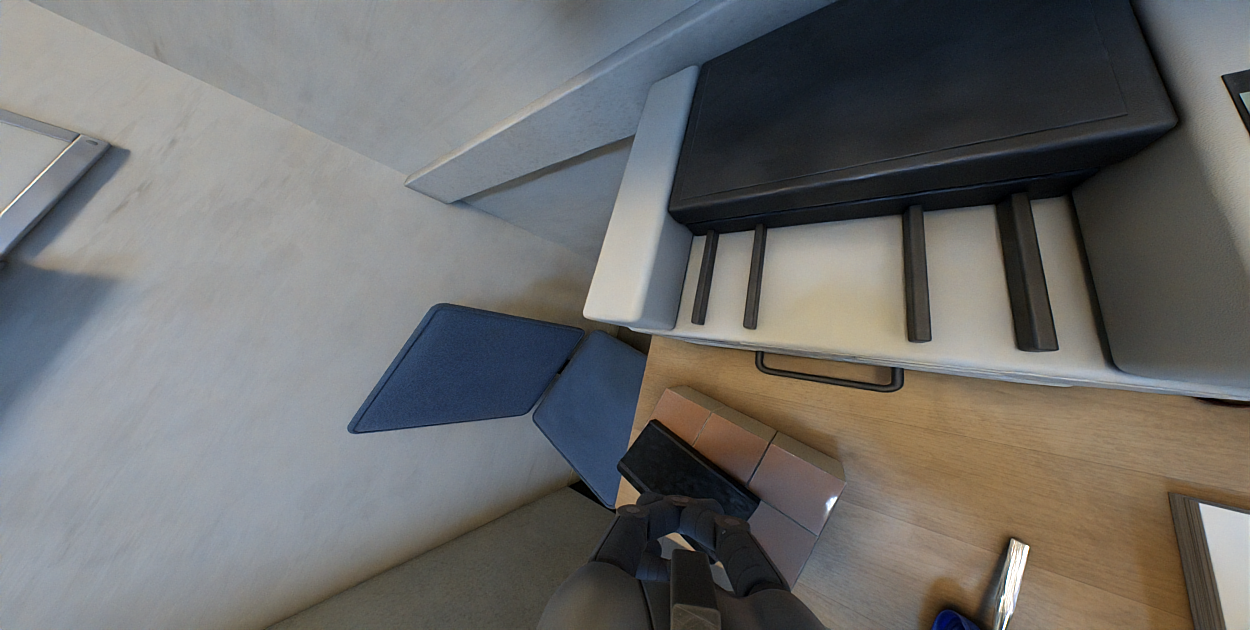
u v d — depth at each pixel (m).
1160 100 0.113
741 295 0.242
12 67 0.355
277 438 0.541
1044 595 0.204
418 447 0.734
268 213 0.522
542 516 0.945
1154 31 0.122
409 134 0.531
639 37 0.305
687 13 0.270
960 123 0.145
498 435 0.917
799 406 0.321
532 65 0.358
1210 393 0.123
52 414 0.381
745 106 0.228
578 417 0.805
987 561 0.222
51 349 0.379
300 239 0.555
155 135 0.432
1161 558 0.188
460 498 0.826
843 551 0.263
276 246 0.531
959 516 0.236
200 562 0.478
